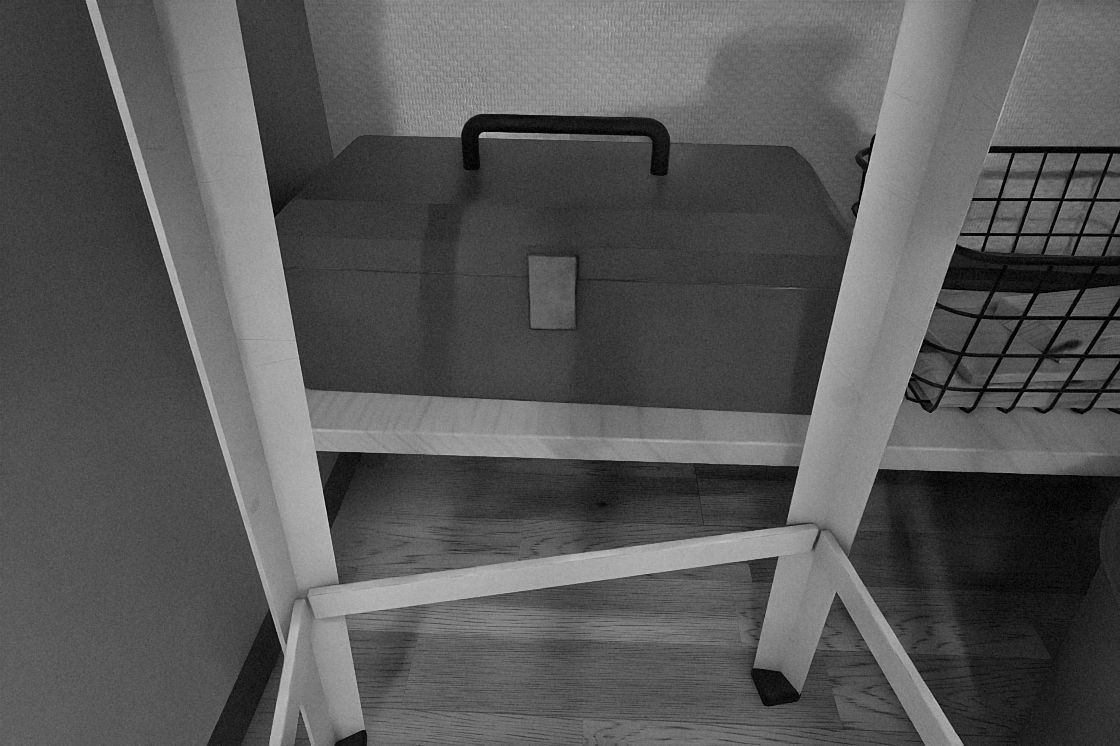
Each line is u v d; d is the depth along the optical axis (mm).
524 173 513
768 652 561
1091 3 599
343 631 445
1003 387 510
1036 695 576
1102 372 510
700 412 525
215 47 217
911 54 255
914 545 705
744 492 765
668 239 452
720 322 479
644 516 737
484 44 641
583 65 647
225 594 492
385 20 633
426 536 714
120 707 383
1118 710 370
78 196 341
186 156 231
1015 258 424
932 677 589
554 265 450
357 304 494
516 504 751
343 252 471
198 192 240
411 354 516
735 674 591
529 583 423
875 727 555
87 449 352
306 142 608
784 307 468
